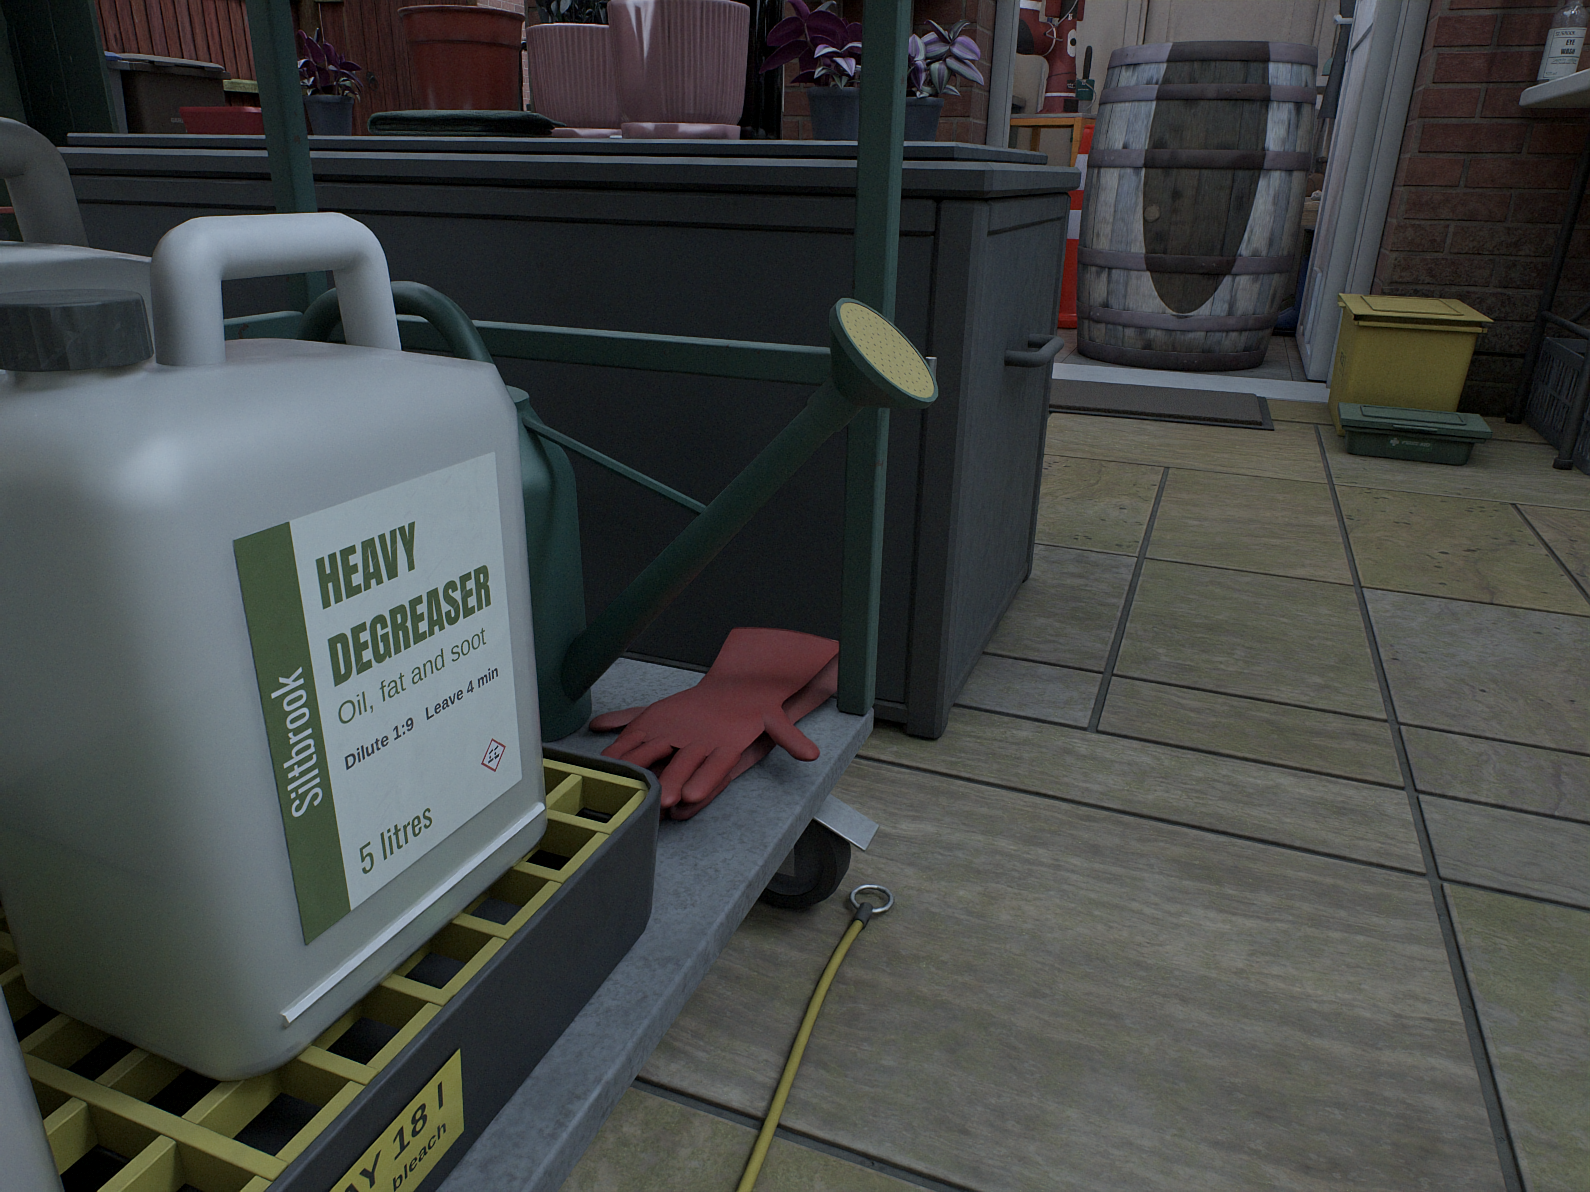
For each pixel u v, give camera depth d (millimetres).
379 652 405
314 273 900
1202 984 786
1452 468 2213
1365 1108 684
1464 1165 646
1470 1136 666
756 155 1005
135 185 1249
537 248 1091
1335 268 2996
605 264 1069
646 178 1015
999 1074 705
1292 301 4318
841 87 1020
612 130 1376
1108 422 2566
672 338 799
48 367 331
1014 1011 758
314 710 381
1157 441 2391
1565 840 968
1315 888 895
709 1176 628
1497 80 2496
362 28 6260
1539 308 2531
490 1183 450
